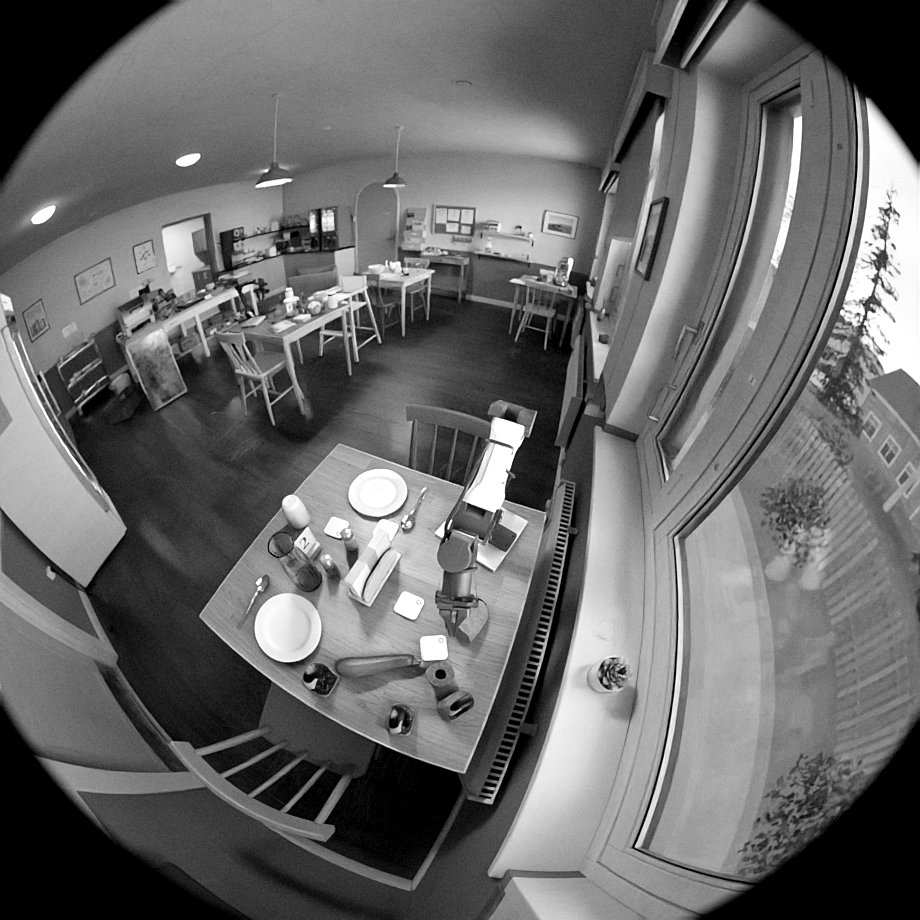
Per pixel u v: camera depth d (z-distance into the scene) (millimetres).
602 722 414
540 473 2105
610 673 439
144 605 951
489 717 685
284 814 207
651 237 822
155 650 799
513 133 2225
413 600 703
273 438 2120
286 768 381
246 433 2129
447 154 3459
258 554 732
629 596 646
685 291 712
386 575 745
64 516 684
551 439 2393
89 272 1547
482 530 569
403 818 550
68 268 1129
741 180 375
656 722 336
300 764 663
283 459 1974
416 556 809
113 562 1034
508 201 3778
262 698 857
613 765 330
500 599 733
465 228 4272
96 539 936
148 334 1818
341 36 424
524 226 3980
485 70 911
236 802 168
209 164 1789
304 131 1809
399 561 791
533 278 3877
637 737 349
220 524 1500
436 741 448
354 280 2855
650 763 266
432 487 999
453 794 670
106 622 727
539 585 925
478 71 931
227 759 546
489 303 5038
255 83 613
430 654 602
